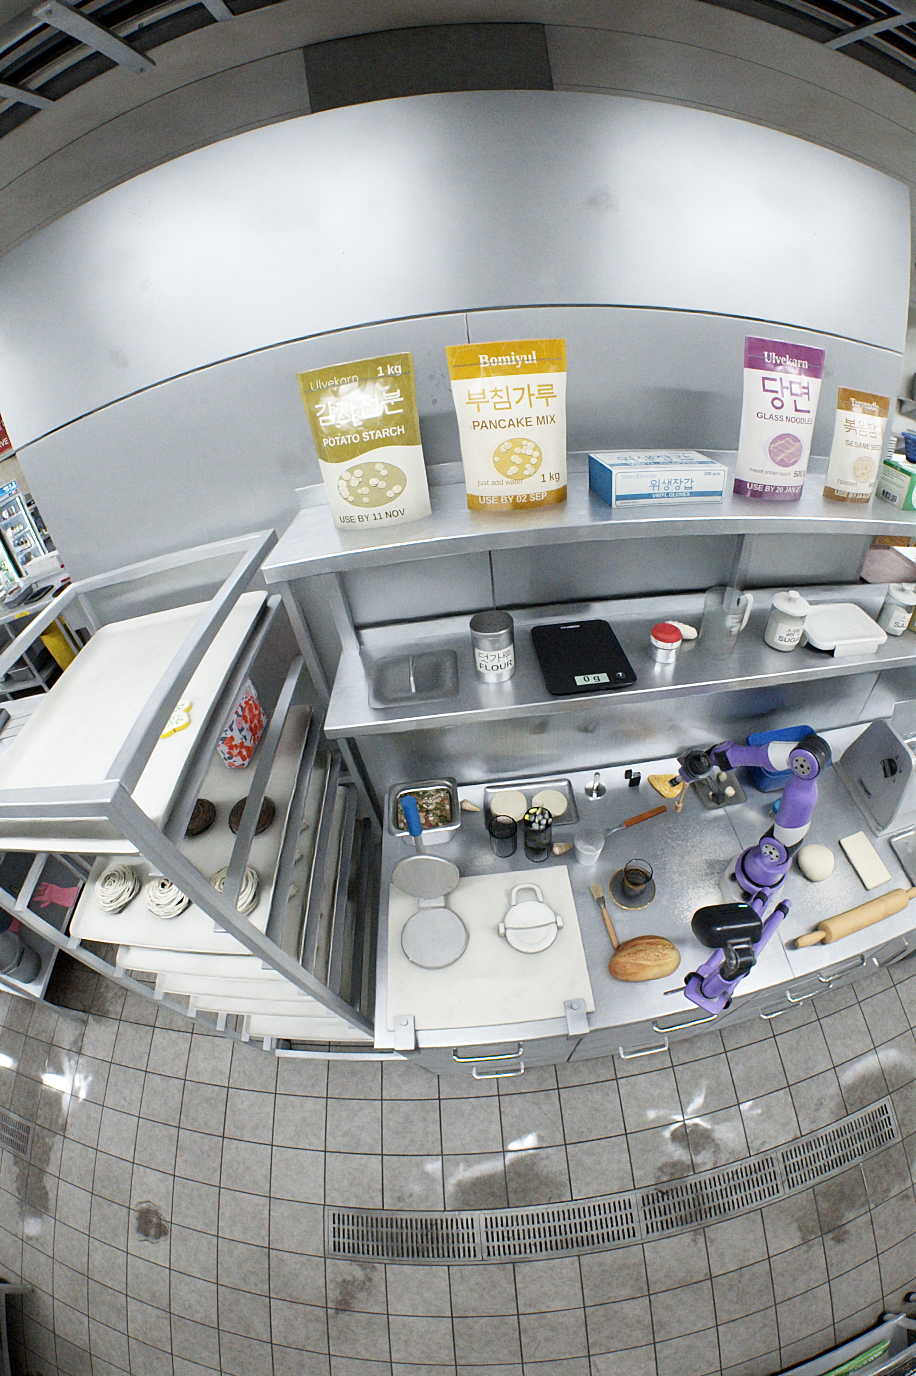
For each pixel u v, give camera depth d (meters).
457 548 0.657
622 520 0.640
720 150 0.415
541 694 0.877
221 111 0.457
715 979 0.522
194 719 0.657
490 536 0.648
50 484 0.736
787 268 0.553
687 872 1.040
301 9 0.208
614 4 0.221
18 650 0.683
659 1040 1.197
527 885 1.034
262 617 0.871
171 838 0.501
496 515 0.689
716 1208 0.893
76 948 0.682
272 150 0.416
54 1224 0.739
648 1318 0.632
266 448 0.774
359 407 0.597
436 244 0.566
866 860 0.941
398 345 0.678
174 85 0.308
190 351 0.633
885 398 0.571
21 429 0.644
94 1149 1.061
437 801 1.184
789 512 0.646
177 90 0.327
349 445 0.619
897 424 2.902
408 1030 0.825
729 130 0.382
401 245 0.563
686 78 0.423
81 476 0.742
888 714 1.282
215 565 0.918
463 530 0.656
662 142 0.422
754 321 0.635
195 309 0.585
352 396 0.592
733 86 0.405
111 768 0.398
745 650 0.911
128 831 0.398
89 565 0.873
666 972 0.824
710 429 0.784
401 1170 1.142
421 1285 0.815
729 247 0.545
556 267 0.596
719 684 0.855
